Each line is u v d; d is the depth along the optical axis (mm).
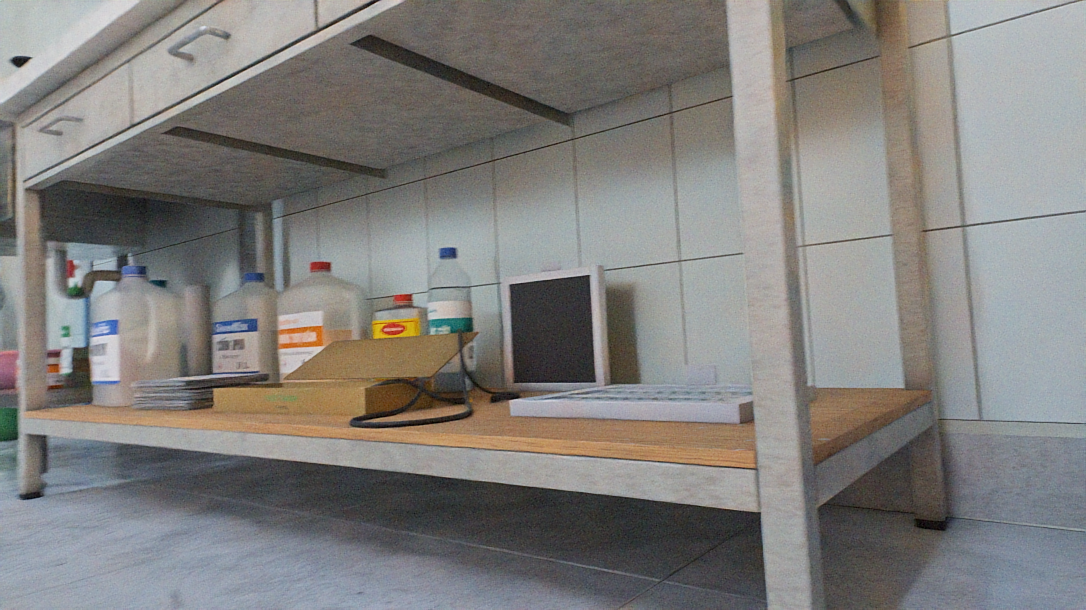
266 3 866
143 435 1053
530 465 598
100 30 1071
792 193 488
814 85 1020
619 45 904
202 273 2125
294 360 1452
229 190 1583
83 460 1878
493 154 1404
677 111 1155
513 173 1370
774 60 477
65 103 1264
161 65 1038
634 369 1196
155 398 1202
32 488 1369
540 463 591
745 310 1077
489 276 1406
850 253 986
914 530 858
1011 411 870
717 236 1107
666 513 990
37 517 1195
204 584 787
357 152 1329
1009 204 874
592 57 938
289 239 1844
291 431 818
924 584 680
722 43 915
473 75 979
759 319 477
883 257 960
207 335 1839
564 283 1135
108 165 1342
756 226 479
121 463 1780
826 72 1010
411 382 927
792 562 461
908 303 875
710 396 721
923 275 877
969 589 664
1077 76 837
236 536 989
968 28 904
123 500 1297
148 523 1100
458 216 1462
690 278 1135
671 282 1156
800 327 480
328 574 796
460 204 1459
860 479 974
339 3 775
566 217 1290
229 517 1108
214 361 1631
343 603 703
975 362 894
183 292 2196
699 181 1128
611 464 548
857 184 981
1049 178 851
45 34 2951
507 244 1377
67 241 1927
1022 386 863
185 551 929
